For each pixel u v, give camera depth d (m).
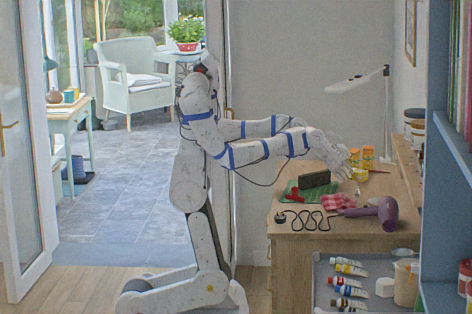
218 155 3.165
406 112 2.733
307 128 3.357
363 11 4.437
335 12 4.453
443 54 1.503
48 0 7.325
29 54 4.633
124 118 8.645
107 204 6.056
